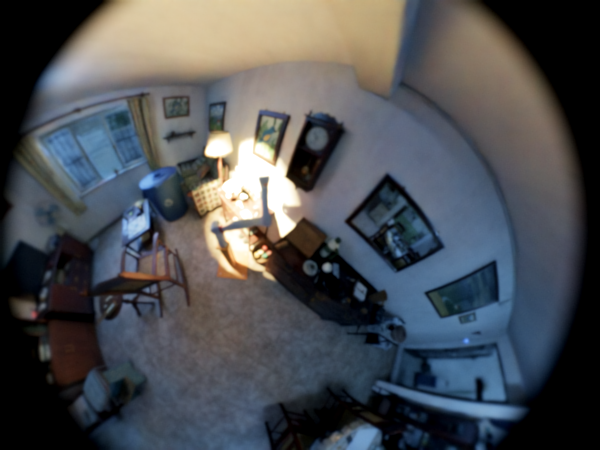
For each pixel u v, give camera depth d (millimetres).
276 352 901
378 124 355
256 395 411
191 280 1049
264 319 1149
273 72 371
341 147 575
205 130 1428
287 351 944
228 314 1023
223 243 866
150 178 732
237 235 1745
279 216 1365
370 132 413
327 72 266
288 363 829
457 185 194
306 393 534
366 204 661
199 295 996
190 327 698
